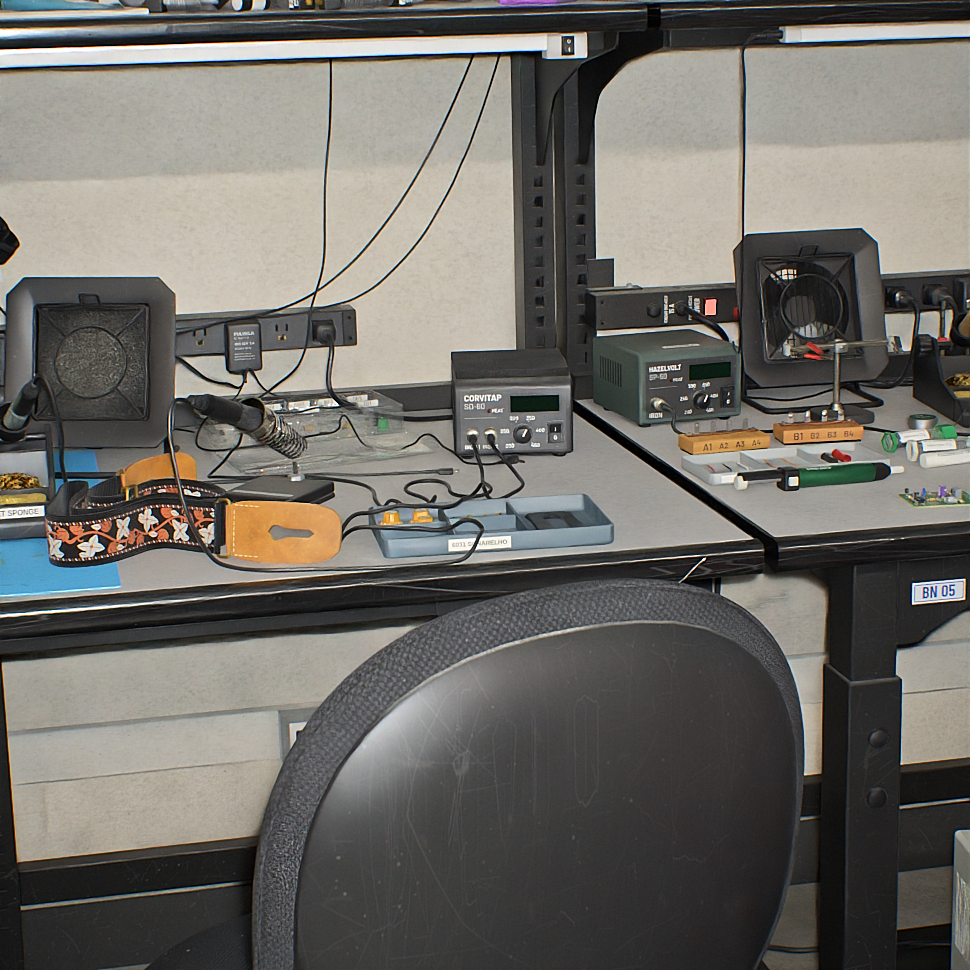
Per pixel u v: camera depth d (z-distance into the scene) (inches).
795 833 63.60
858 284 108.75
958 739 127.81
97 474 95.75
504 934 57.86
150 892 118.34
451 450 98.06
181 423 106.49
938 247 120.69
